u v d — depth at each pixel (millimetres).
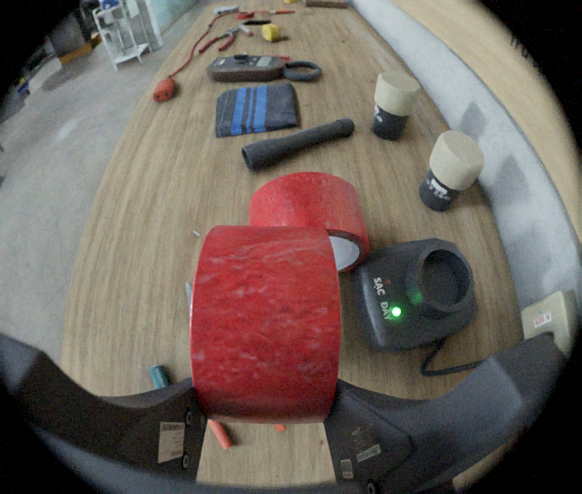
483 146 310
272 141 330
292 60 491
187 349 250
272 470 192
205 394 89
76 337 252
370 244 294
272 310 92
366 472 58
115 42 2132
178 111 423
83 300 274
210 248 106
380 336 213
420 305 210
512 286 257
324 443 203
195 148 373
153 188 344
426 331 209
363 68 474
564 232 171
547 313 167
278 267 101
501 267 270
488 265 273
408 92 283
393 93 291
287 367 88
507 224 277
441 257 232
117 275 288
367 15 647
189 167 357
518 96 194
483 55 230
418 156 353
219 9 709
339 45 532
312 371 88
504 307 247
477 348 230
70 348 245
